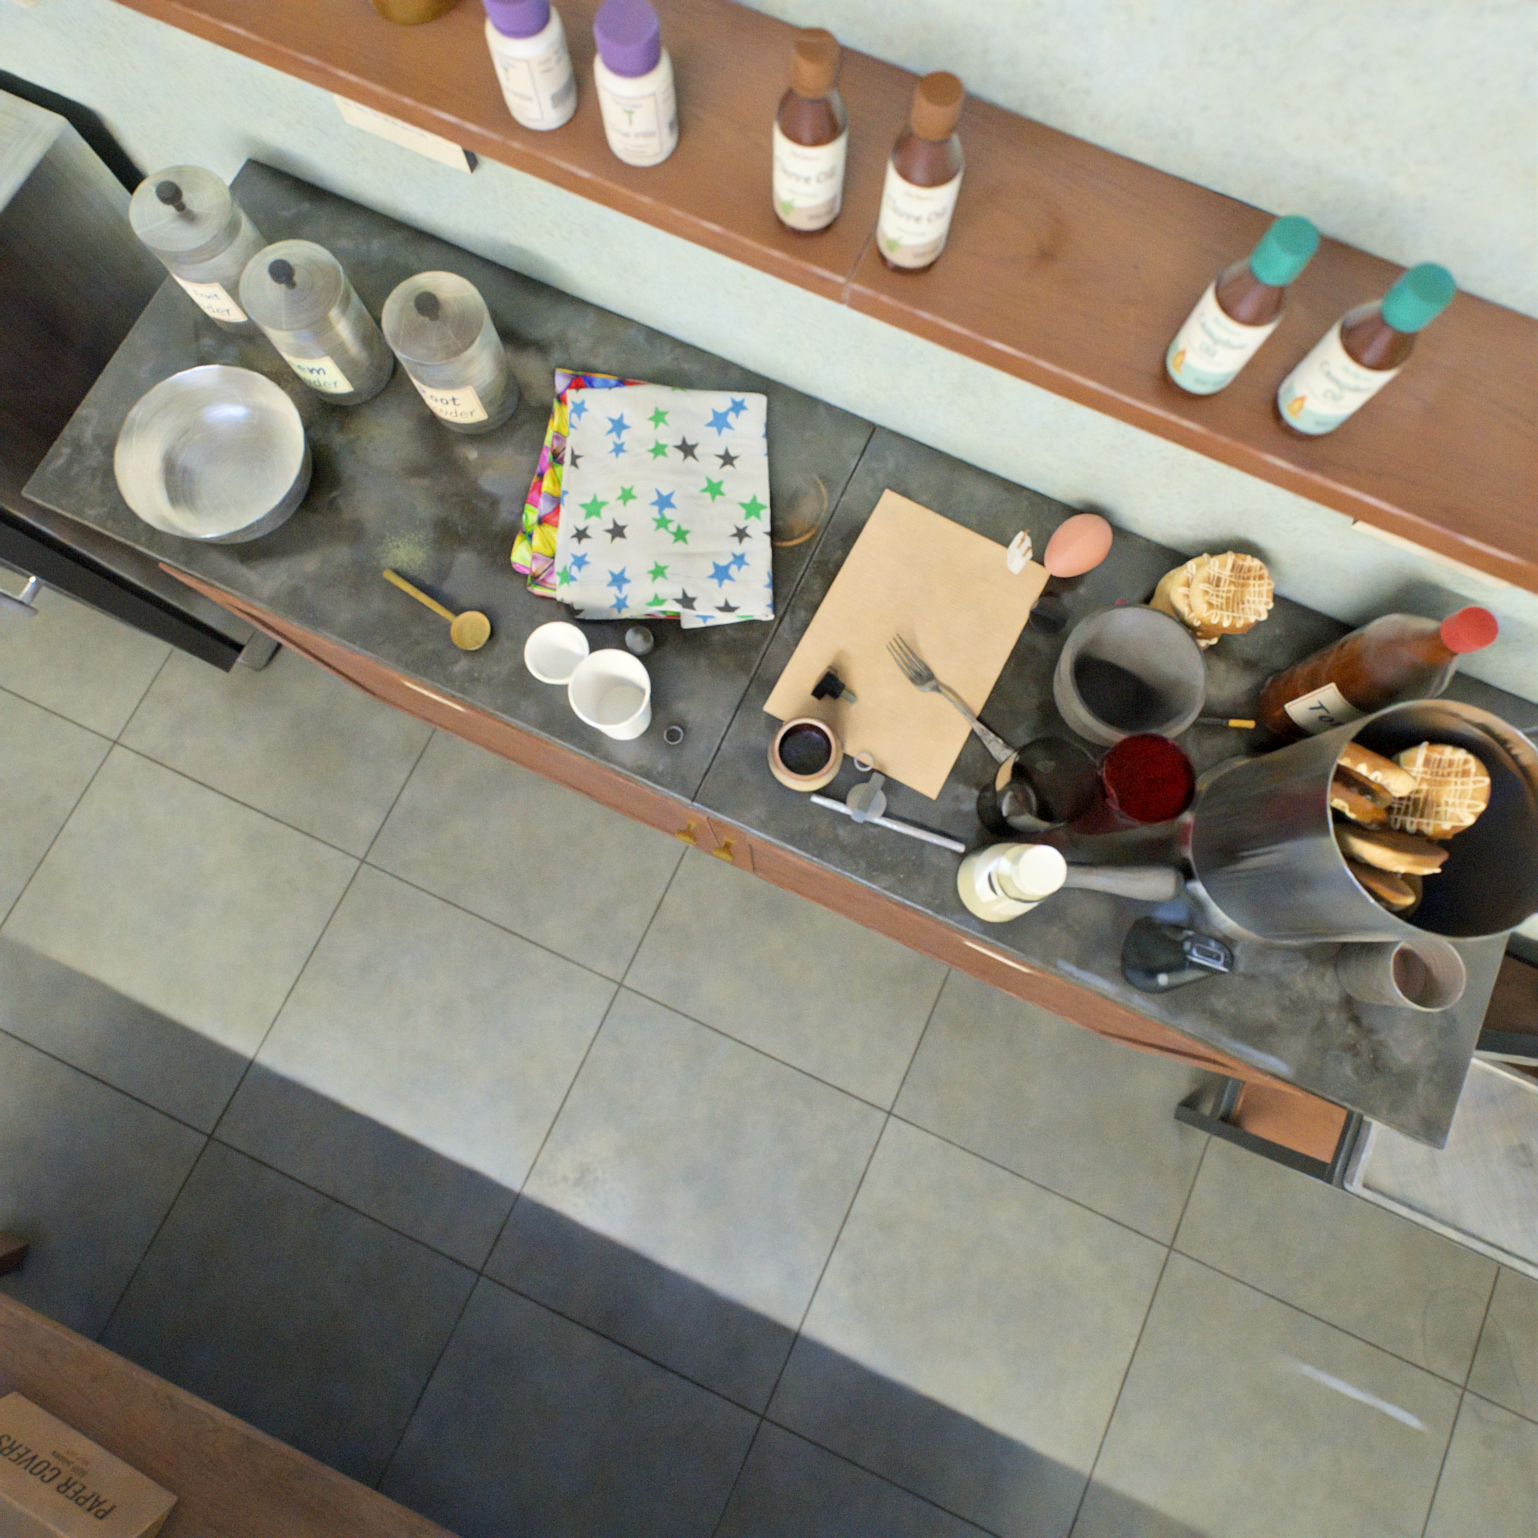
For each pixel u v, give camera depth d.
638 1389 1.613
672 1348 1.626
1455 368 0.573
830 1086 1.714
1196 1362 1.634
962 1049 1.729
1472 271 0.574
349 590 0.957
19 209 1.056
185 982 1.733
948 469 0.992
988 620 0.955
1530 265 0.555
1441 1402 1.627
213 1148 1.678
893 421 0.989
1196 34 0.519
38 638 1.855
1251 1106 1.556
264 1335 1.621
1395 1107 0.874
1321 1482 1.601
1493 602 0.843
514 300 1.023
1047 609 0.940
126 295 1.221
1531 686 0.933
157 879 1.768
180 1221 1.654
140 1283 1.634
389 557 0.964
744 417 0.973
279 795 1.802
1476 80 0.481
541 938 1.757
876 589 0.960
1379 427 0.565
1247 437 0.562
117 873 1.769
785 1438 1.602
